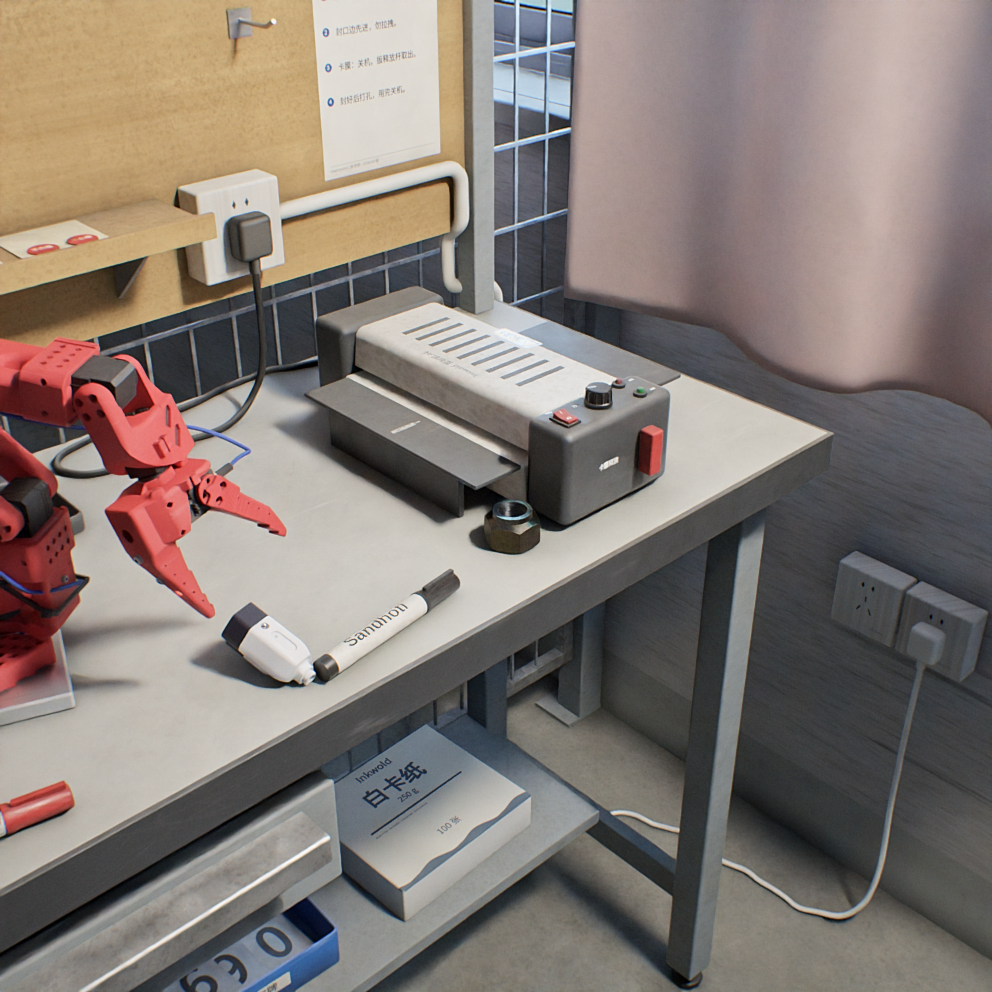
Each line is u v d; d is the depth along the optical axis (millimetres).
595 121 1378
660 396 1046
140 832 757
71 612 860
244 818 868
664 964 1599
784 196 1218
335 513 1057
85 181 1067
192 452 1151
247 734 818
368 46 1212
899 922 1656
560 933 1642
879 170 1153
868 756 1637
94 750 805
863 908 1676
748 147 1270
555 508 1019
